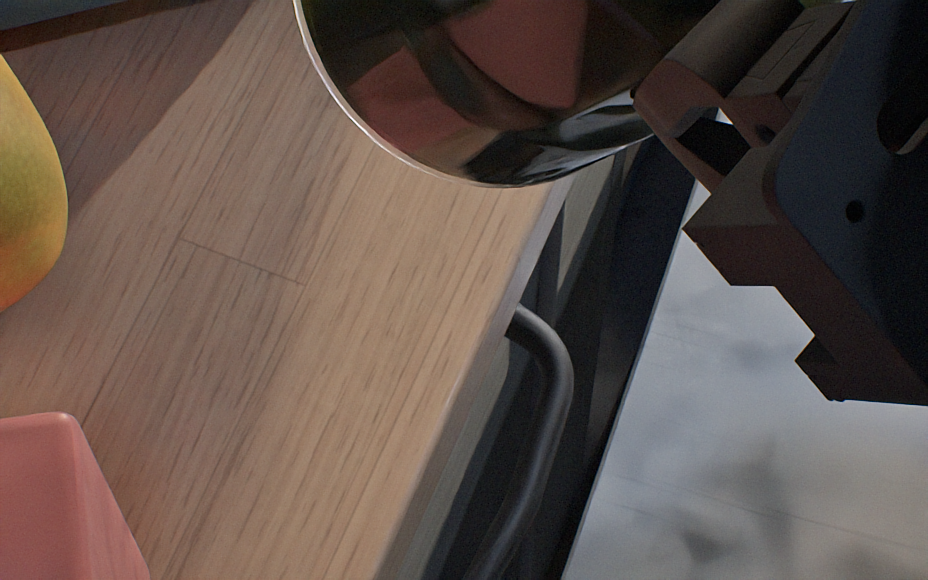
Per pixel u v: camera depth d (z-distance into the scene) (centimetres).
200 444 63.0
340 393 63.7
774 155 25.5
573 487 139.2
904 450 83.9
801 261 26.0
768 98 28.7
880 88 26.0
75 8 67.3
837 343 27.0
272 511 62.1
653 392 85.0
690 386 85.1
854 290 25.8
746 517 82.8
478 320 64.6
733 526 82.6
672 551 82.2
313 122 67.5
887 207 26.0
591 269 103.6
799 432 84.2
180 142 67.2
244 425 63.3
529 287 91.2
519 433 106.9
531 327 72.9
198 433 63.2
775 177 25.3
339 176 66.7
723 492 83.2
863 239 25.8
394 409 63.5
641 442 84.1
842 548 82.2
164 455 62.9
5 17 66.4
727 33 29.9
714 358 85.6
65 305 64.9
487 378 89.1
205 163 66.9
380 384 63.8
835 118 25.7
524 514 70.2
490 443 97.6
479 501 101.5
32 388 63.8
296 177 66.7
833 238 25.7
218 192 66.5
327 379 63.9
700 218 27.4
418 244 65.7
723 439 84.1
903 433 84.2
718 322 86.2
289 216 66.1
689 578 81.8
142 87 68.0
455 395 63.7
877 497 83.1
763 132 29.7
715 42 29.9
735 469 83.6
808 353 28.2
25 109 59.7
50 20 69.1
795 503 83.0
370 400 63.6
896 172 26.1
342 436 63.1
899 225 26.1
